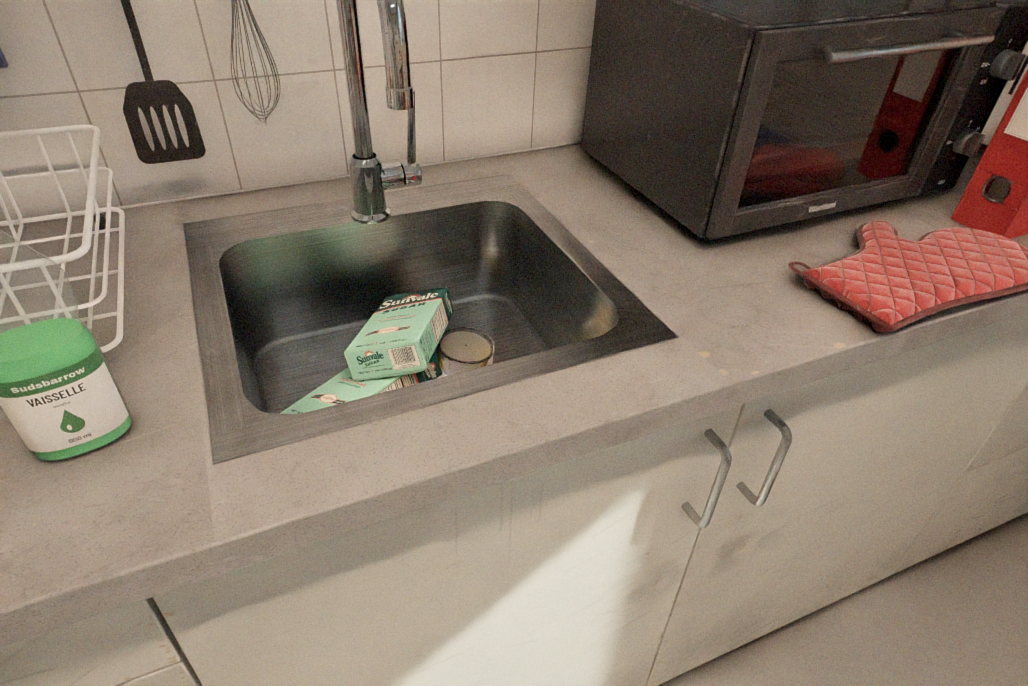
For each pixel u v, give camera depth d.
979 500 1.300
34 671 0.524
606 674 1.041
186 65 0.809
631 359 0.659
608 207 0.921
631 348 0.671
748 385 0.648
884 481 1.035
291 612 0.614
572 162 1.039
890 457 0.986
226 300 0.727
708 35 0.729
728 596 1.057
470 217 0.930
